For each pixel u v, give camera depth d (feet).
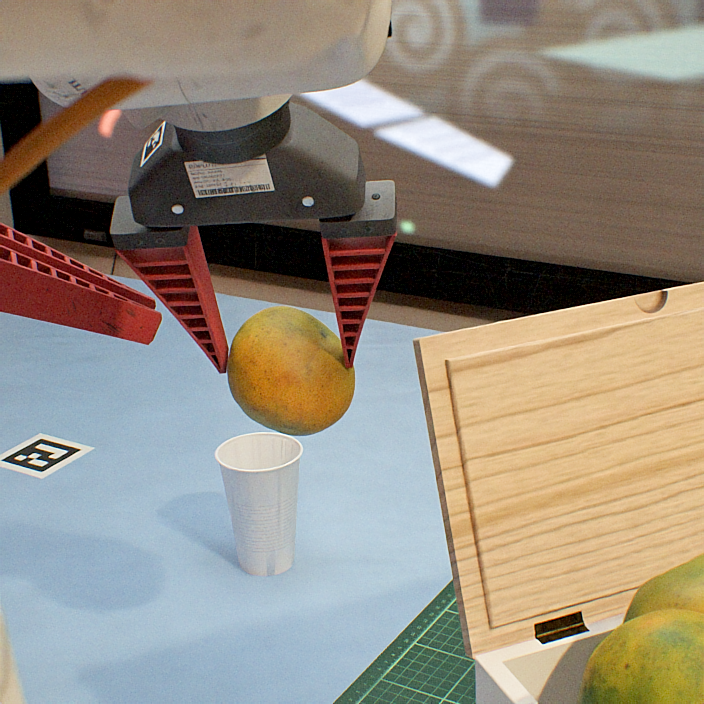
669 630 1.642
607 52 6.608
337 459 4.244
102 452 4.360
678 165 6.610
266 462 3.681
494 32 6.881
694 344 2.125
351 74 1.655
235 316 5.490
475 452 1.998
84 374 4.980
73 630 3.408
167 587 3.580
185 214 2.271
